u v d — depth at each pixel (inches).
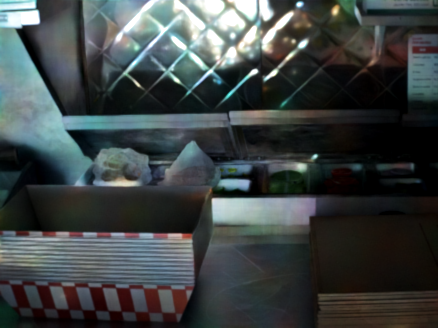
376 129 108.96
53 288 30.46
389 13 104.97
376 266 29.84
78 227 34.20
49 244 29.85
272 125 105.46
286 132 110.87
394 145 112.57
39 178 124.89
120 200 34.09
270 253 36.48
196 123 105.92
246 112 104.51
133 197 34.04
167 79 119.06
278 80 117.73
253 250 36.86
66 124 107.51
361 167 117.10
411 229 32.91
